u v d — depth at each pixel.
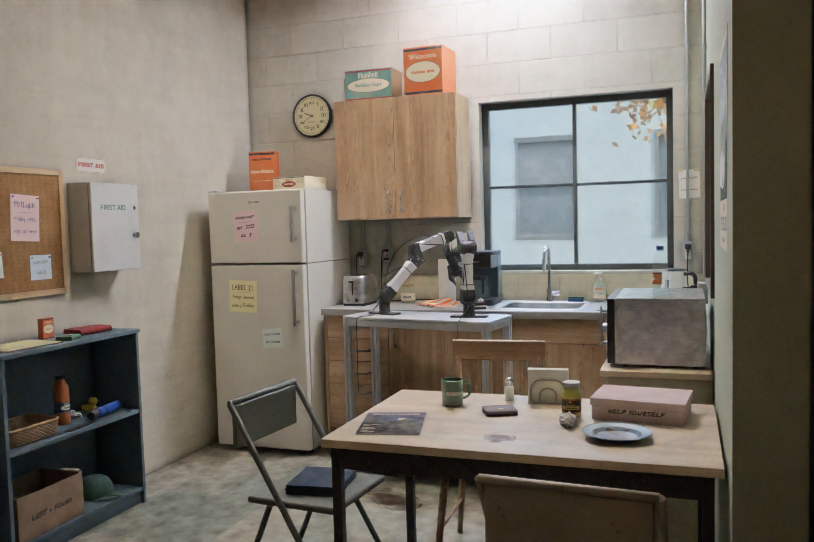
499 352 3.437
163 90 4.672
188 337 4.899
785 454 1.860
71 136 3.967
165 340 4.682
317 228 4.866
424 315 4.285
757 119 1.831
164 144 4.680
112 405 3.919
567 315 4.300
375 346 4.602
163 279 4.666
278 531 3.604
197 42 5.001
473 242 4.122
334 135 5.380
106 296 4.204
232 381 4.909
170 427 4.723
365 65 5.266
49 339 3.660
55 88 3.866
